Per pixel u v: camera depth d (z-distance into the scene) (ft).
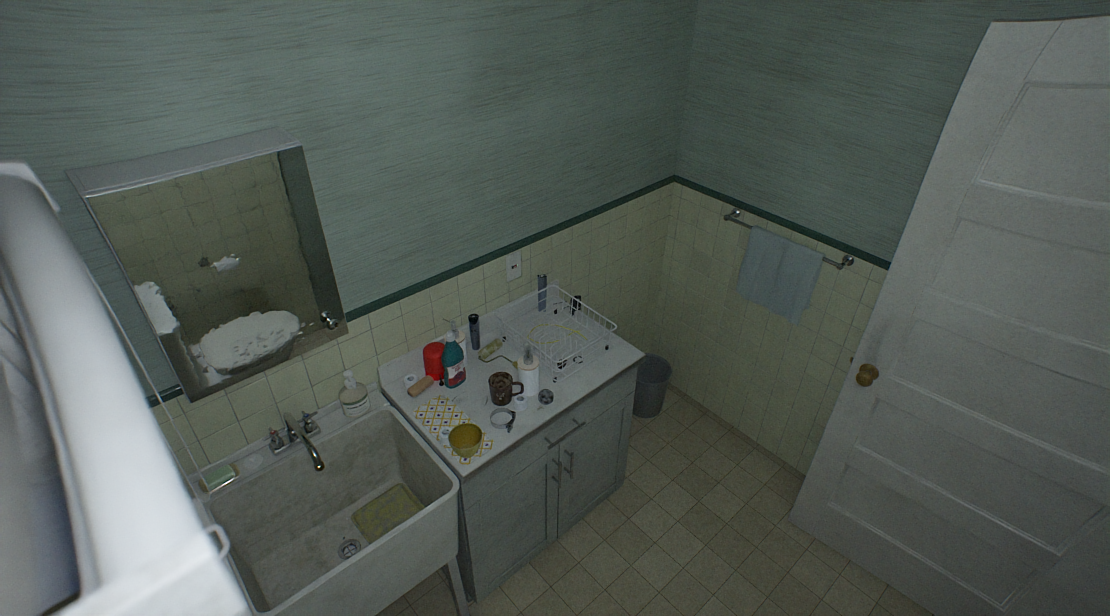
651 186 8.474
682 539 8.184
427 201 5.961
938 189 5.287
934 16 5.612
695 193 8.605
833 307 7.618
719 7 7.240
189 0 3.927
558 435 6.633
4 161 2.244
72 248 1.908
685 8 7.327
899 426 6.607
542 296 7.595
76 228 4.070
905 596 7.555
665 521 8.412
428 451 5.828
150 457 1.194
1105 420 5.305
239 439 5.659
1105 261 4.808
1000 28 4.564
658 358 10.012
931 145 6.044
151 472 1.159
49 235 1.903
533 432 6.099
